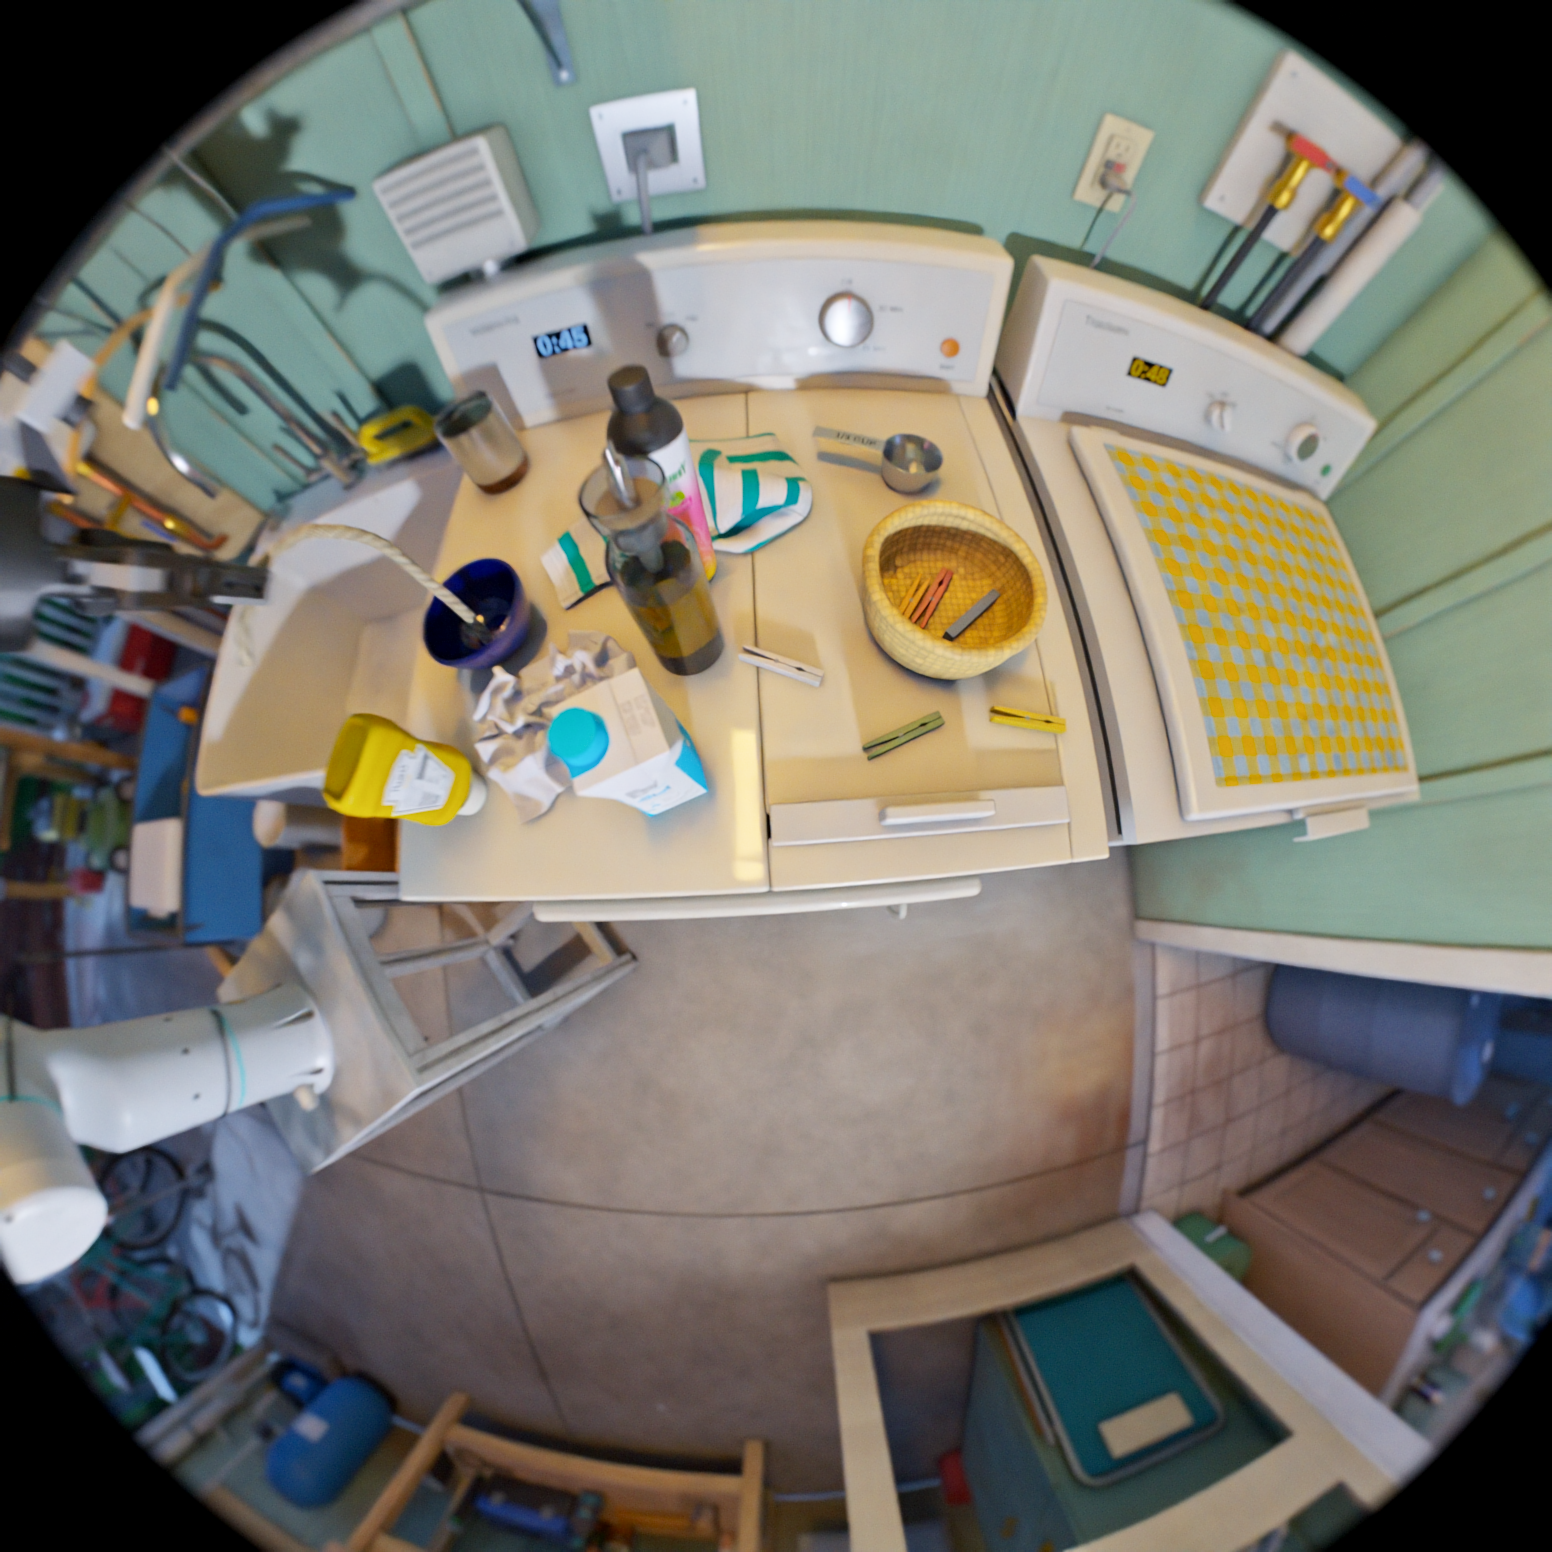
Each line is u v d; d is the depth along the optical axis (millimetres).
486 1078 1179
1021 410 444
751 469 370
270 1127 1097
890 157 253
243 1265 935
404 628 803
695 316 361
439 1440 665
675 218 320
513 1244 1086
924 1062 1204
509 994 1090
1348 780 360
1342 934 569
